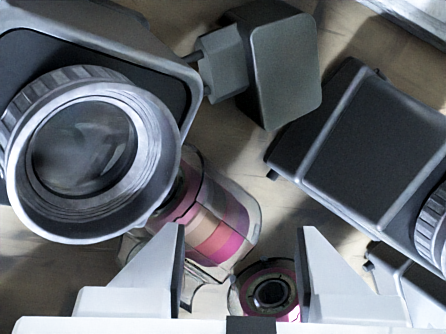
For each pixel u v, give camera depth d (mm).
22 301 353
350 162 354
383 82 365
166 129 226
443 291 432
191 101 247
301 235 223
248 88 338
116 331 169
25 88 214
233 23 323
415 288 440
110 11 281
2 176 224
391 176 337
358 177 347
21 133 200
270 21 318
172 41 329
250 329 168
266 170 393
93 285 370
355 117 364
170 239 218
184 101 247
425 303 441
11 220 330
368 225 343
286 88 337
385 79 393
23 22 207
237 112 365
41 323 171
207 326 170
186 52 335
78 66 220
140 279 199
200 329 169
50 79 212
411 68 413
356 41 383
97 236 228
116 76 219
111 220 234
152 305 184
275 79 331
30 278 349
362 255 469
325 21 367
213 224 331
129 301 185
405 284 448
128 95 220
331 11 366
